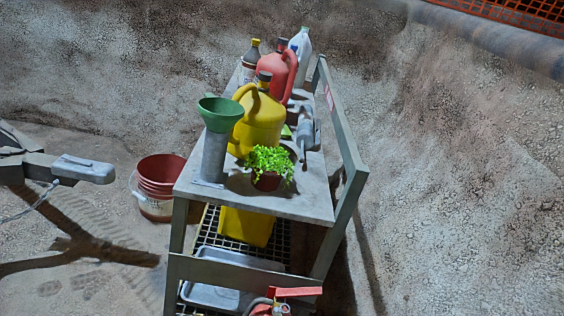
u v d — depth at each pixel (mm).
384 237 1511
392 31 2483
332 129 2611
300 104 1581
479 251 1151
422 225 1396
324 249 937
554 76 1095
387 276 1393
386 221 1573
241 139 1004
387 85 2448
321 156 1180
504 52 1343
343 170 2299
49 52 2472
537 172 1023
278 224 1688
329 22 2461
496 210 1137
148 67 2534
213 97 855
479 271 1118
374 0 2386
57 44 2480
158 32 2524
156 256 1684
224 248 1468
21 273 1449
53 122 2439
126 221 1835
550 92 1114
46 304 1362
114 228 1774
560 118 1037
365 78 2633
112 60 2518
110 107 2523
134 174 2196
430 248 1311
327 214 901
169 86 2546
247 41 2568
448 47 1831
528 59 1208
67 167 1316
